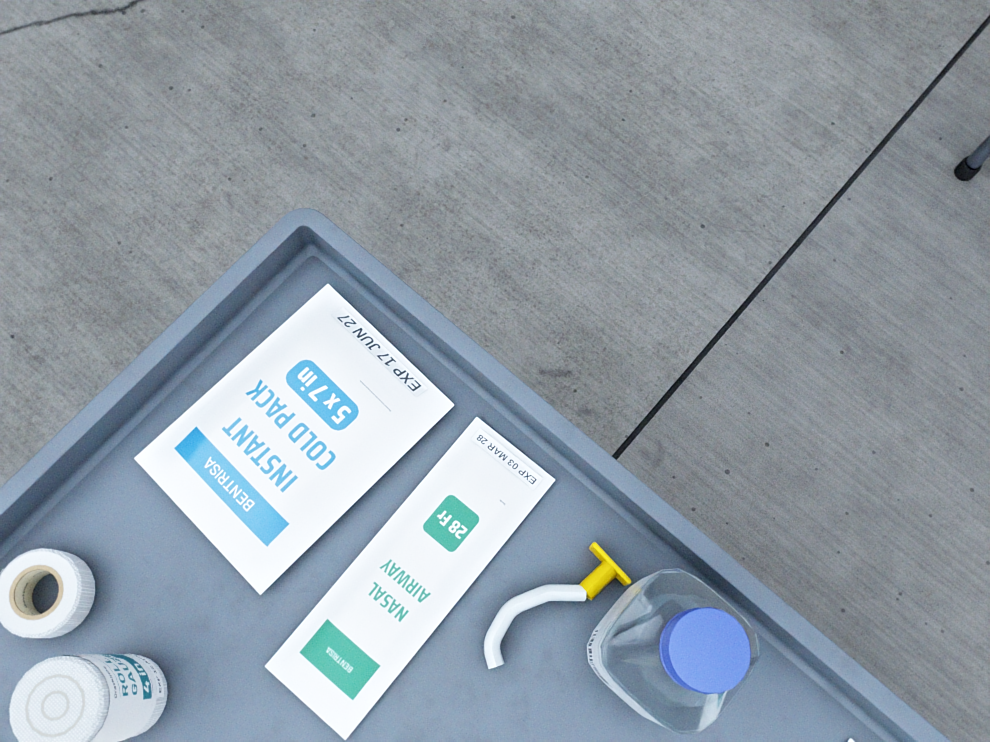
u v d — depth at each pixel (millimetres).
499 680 595
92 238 1578
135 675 547
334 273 678
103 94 1661
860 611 1401
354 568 611
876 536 1434
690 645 434
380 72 1675
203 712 589
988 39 1698
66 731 489
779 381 1507
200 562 617
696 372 1511
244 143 1632
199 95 1660
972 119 1649
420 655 600
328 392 622
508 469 628
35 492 608
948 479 1460
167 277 1558
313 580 613
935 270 1564
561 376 1508
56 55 1684
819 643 569
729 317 1539
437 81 1670
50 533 622
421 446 640
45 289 1551
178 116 1648
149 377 626
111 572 615
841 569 1419
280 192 1605
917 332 1532
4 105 1654
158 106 1654
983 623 1396
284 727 587
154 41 1693
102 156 1624
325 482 608
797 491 1454
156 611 608
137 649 601
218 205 1597
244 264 642
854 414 1491
